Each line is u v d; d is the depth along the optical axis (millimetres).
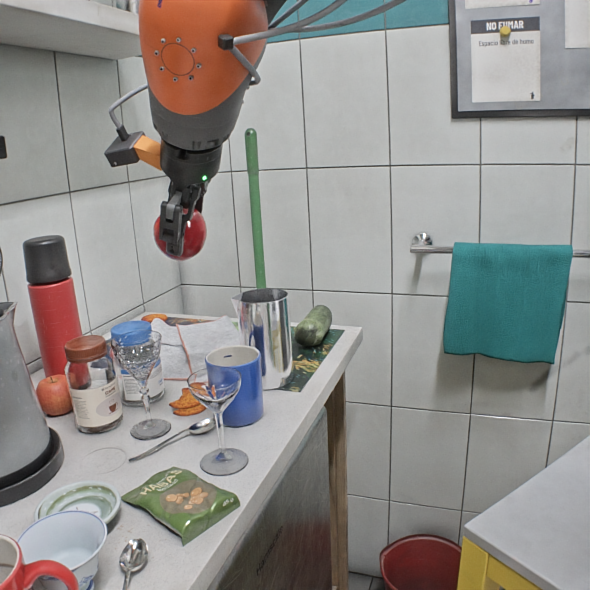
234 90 518
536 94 999
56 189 985
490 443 1248
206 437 707
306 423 757
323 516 873
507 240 1110
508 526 518
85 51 982
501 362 1186
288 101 1199
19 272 909
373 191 1188
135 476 622
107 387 715
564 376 1140
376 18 1079
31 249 779
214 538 512
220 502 539
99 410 711
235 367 701
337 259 1263
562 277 1010
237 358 778
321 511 859
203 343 1017
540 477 591
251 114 1240
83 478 619
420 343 1245
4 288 877
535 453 1212
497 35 994
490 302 1075
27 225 921
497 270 1053
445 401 1261
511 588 484
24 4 652
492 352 1101
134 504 555
